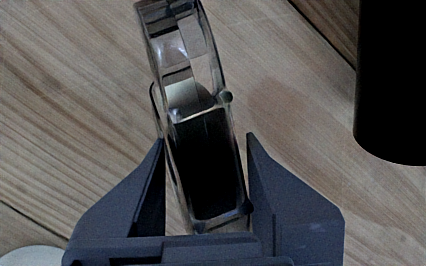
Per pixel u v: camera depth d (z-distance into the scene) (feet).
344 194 1.058
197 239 0.491
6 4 0.738
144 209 0.576
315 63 0.933
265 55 0.898
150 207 0.613
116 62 0.823
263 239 0.607
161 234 0.685
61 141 0.838
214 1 0.838
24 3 0.746
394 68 0.791
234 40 0.871
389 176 1.082
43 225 0.884
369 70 0.835
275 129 0.953
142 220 0.563
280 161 0.980
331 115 0.981
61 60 0.794
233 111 0.915
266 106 0.932
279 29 0.889
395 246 1.164
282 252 0.511
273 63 0.907
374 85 0.830
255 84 0.910
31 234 0.876
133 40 0.819
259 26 0.876
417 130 0.806
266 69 0.907
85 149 0.855
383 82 0.813
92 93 0.827
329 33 0.922
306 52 0.920
